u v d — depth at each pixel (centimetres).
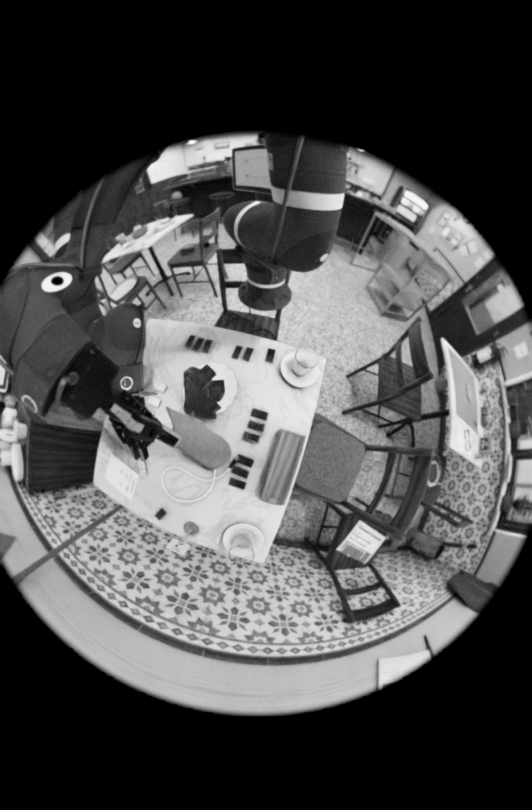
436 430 126.6
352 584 63.0
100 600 17.7
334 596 53.6
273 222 15.1
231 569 67.1
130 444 33.2
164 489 45.0
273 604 47.5
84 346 10.4
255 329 83.5
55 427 47.9
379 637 18.6
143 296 137.2
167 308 134.5
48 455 43.7
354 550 70.0
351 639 22.9
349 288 143.5
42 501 32.9
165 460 46.7
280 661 16.6
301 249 18.4
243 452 47.5
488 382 44.9
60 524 33.2
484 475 53.9
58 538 26.3
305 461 72.6
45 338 5.8
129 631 13.5
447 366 55.5
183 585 45.9
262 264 33.6
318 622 36.3
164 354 50.5
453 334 102.7
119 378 23.1
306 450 73.3
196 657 14.3
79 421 78.3
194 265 97.5
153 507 44.7
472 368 79.5
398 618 25.4
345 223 112.9
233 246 149.5
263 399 49.4
